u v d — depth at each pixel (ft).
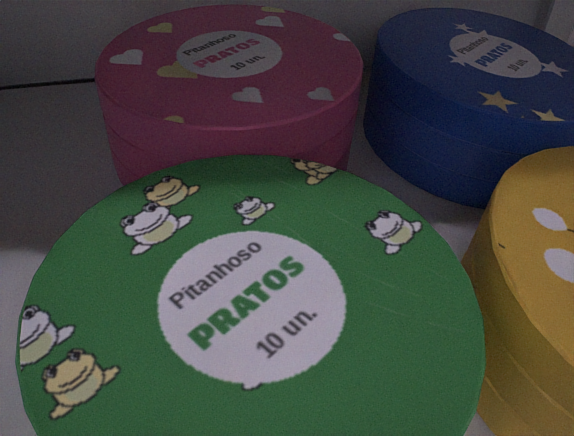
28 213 0.903
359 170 1.016
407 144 0.946
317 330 0.497
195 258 0.559
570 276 0.551
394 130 0.963
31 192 0.944
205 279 0.539
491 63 0.929
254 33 0.972
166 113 0.761
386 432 0.421
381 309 0.517
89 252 0.559
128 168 0.884
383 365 0.470
